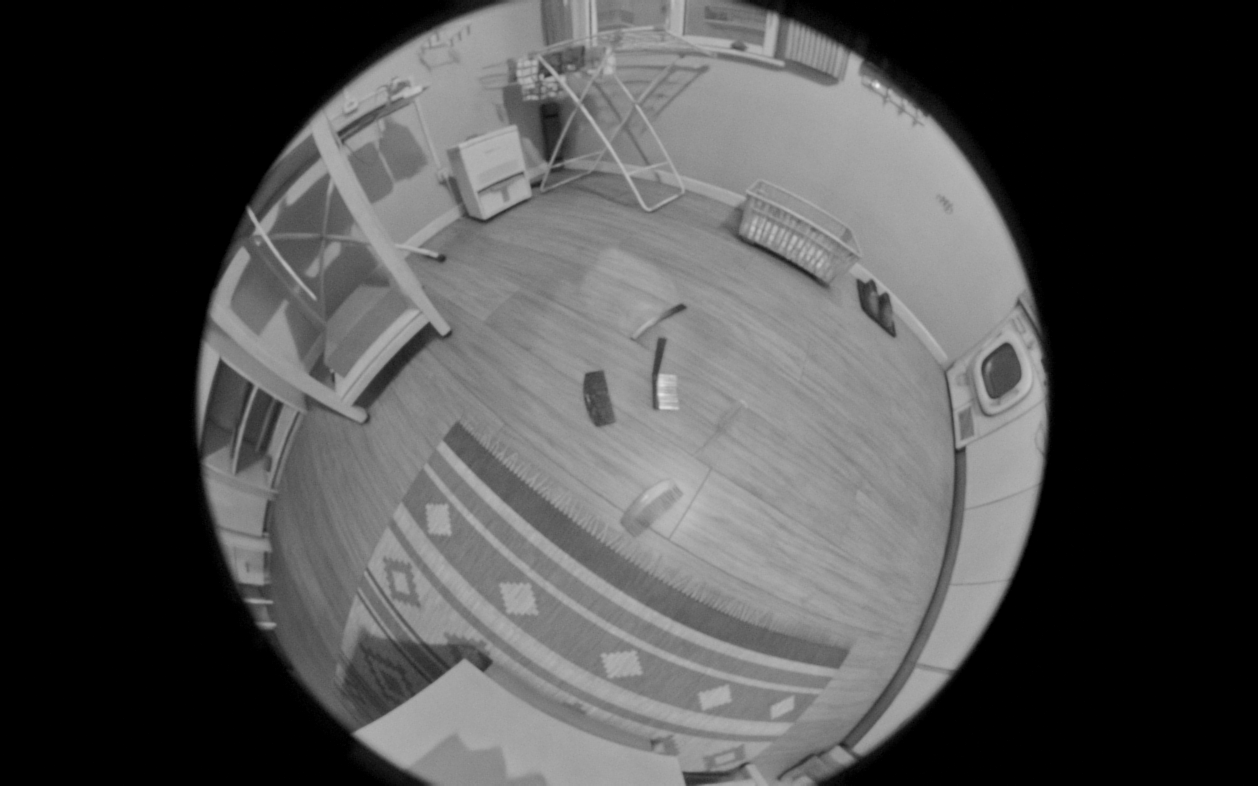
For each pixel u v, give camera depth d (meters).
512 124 0.842
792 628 0.382
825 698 0.228
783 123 0.500
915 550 0.395
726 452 0.568
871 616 0.339
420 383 0.639
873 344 0.731
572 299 0.750
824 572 0.434
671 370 0.651
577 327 0.705
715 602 0.431
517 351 0.674
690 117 0.722
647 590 0.447
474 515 0.500
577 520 0.510
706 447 0.573
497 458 0.556
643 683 0.346
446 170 0.781
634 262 0.827
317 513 0.432
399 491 0.510
